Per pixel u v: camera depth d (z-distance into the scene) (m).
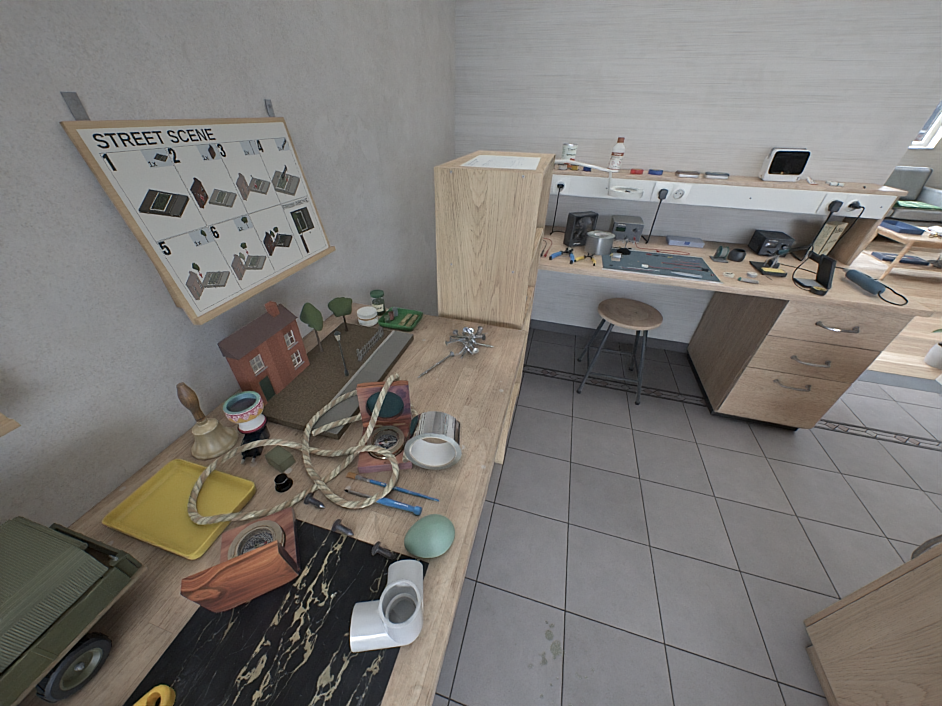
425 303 1.996
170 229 0.592
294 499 0.588
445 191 0.947
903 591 0.802
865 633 0.866
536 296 2.394
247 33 0.699
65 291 0.506
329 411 0.748
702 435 1.723
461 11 1.663
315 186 0.964
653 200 1.681
